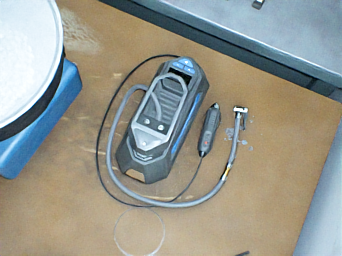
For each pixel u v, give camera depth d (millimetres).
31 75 742
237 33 945
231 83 911
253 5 955
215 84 909
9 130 656
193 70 781
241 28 947
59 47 658
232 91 906
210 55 926
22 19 753
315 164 873
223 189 850
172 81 774
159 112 755
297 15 962
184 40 932
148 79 904
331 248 726
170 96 780
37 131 790
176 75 727
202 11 953
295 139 885
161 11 988
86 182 840
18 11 753
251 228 833
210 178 855
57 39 658
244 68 922
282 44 941
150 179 778
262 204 846
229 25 947
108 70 905
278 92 911
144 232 821
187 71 781
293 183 860
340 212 755
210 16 951
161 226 825
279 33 948
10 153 751
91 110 880
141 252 811
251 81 914
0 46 743
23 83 734
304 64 945
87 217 823
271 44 940
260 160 869
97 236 814
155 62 915
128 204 828
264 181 858
